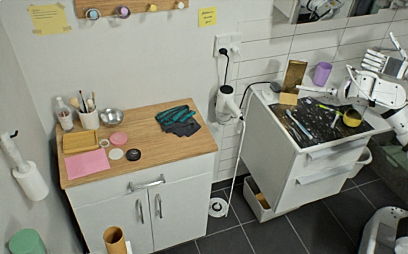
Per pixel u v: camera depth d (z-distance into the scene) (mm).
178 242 1817
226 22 1379
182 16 1287
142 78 1412
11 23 1080
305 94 1645
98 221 1415
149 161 1280
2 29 1046
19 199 826
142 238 1646
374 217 1732
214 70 1529
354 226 2103
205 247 1934
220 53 1421
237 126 1860
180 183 1450
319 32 1608
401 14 1739
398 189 2276
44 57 1195
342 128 1479
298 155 1400
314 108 1568
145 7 1192
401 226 1521
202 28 1356
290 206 1721
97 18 1131
